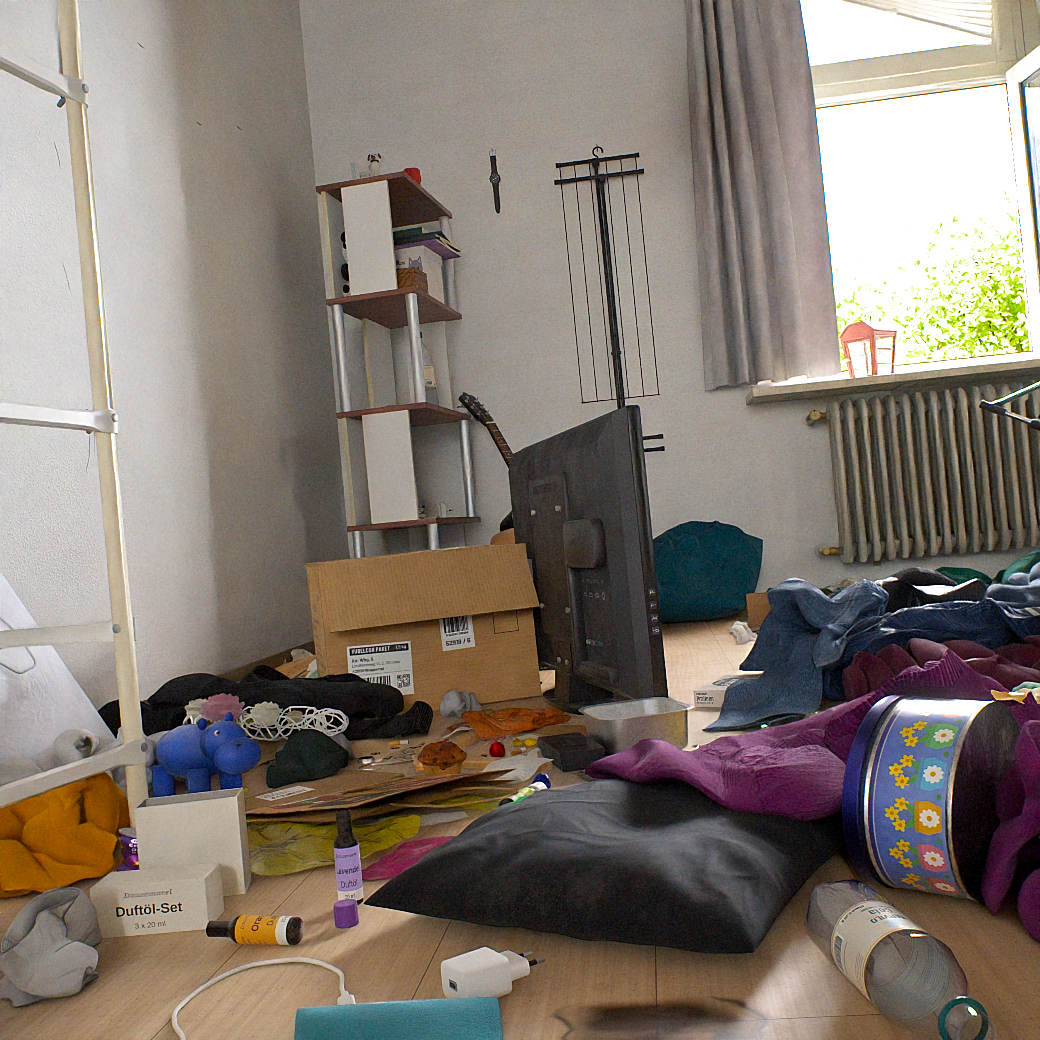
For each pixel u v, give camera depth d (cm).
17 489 211.7
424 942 100.1
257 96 379.5
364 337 405.0
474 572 235.2
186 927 109.3
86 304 140.3
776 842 101.5
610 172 430.2
